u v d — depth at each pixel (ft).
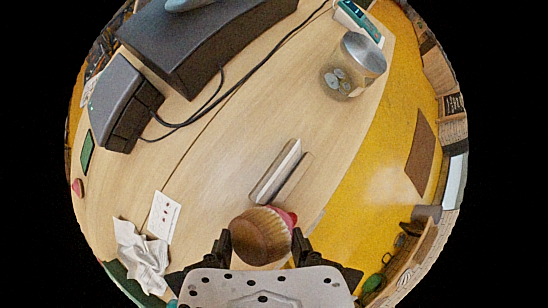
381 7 5.882
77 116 3.297
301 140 0.908
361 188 3.940
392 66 4.706
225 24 0.620
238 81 0.924
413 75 4.876
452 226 1.149
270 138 0.896
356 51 0.596
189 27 0.602
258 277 0.269
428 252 1.942
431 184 4.244
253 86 0.927
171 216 0.793
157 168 0.824
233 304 0.190
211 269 0.282
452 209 2.160
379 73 0.593
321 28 1.045
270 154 0.885
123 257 0.614
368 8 4.817
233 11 0.631
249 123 0.897
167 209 0.796
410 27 6.330
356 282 0.267
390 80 4.559
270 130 0.901
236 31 0.735
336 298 0.188
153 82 0.885
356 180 3.955
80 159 0.698
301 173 0.799
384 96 4.407
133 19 0.605
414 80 4.826
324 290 0.218
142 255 0.675
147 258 0.678
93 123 0.494
